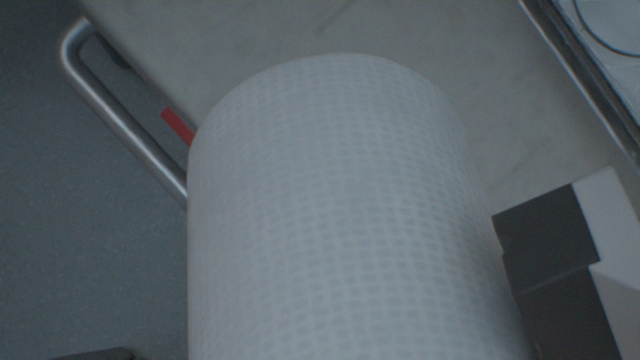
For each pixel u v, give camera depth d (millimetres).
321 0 309
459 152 141
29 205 1135
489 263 122
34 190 1134
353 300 109
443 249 118
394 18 310
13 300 1138
